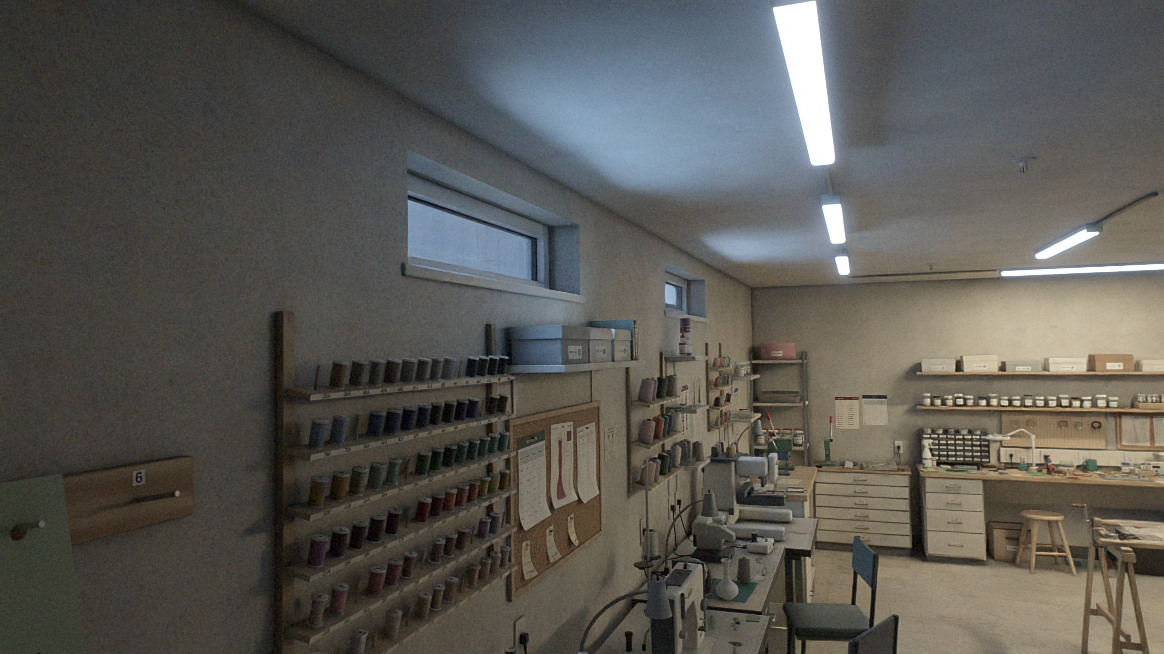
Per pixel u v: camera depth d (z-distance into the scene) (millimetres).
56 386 1032
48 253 1027
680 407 4203
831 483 7431
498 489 2145
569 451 2771
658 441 3649
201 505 1247
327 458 1537
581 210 3001
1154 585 6069
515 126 2083
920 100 1930
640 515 3689
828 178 2708
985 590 5936
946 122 2125
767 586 3556
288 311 1418
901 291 7330
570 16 1407
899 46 1581
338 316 1580
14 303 985
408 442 1812
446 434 1978
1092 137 2321
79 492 1035
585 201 3049
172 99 1215
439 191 2226
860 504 6944
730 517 4660
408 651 1795
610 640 2925
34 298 1008
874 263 5696
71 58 1066
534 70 1672
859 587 6017
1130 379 6731
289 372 1415
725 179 2776
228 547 1297
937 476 6646
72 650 989
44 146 1027
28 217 1005
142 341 1153
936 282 7235
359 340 1644
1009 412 6989
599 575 3095
